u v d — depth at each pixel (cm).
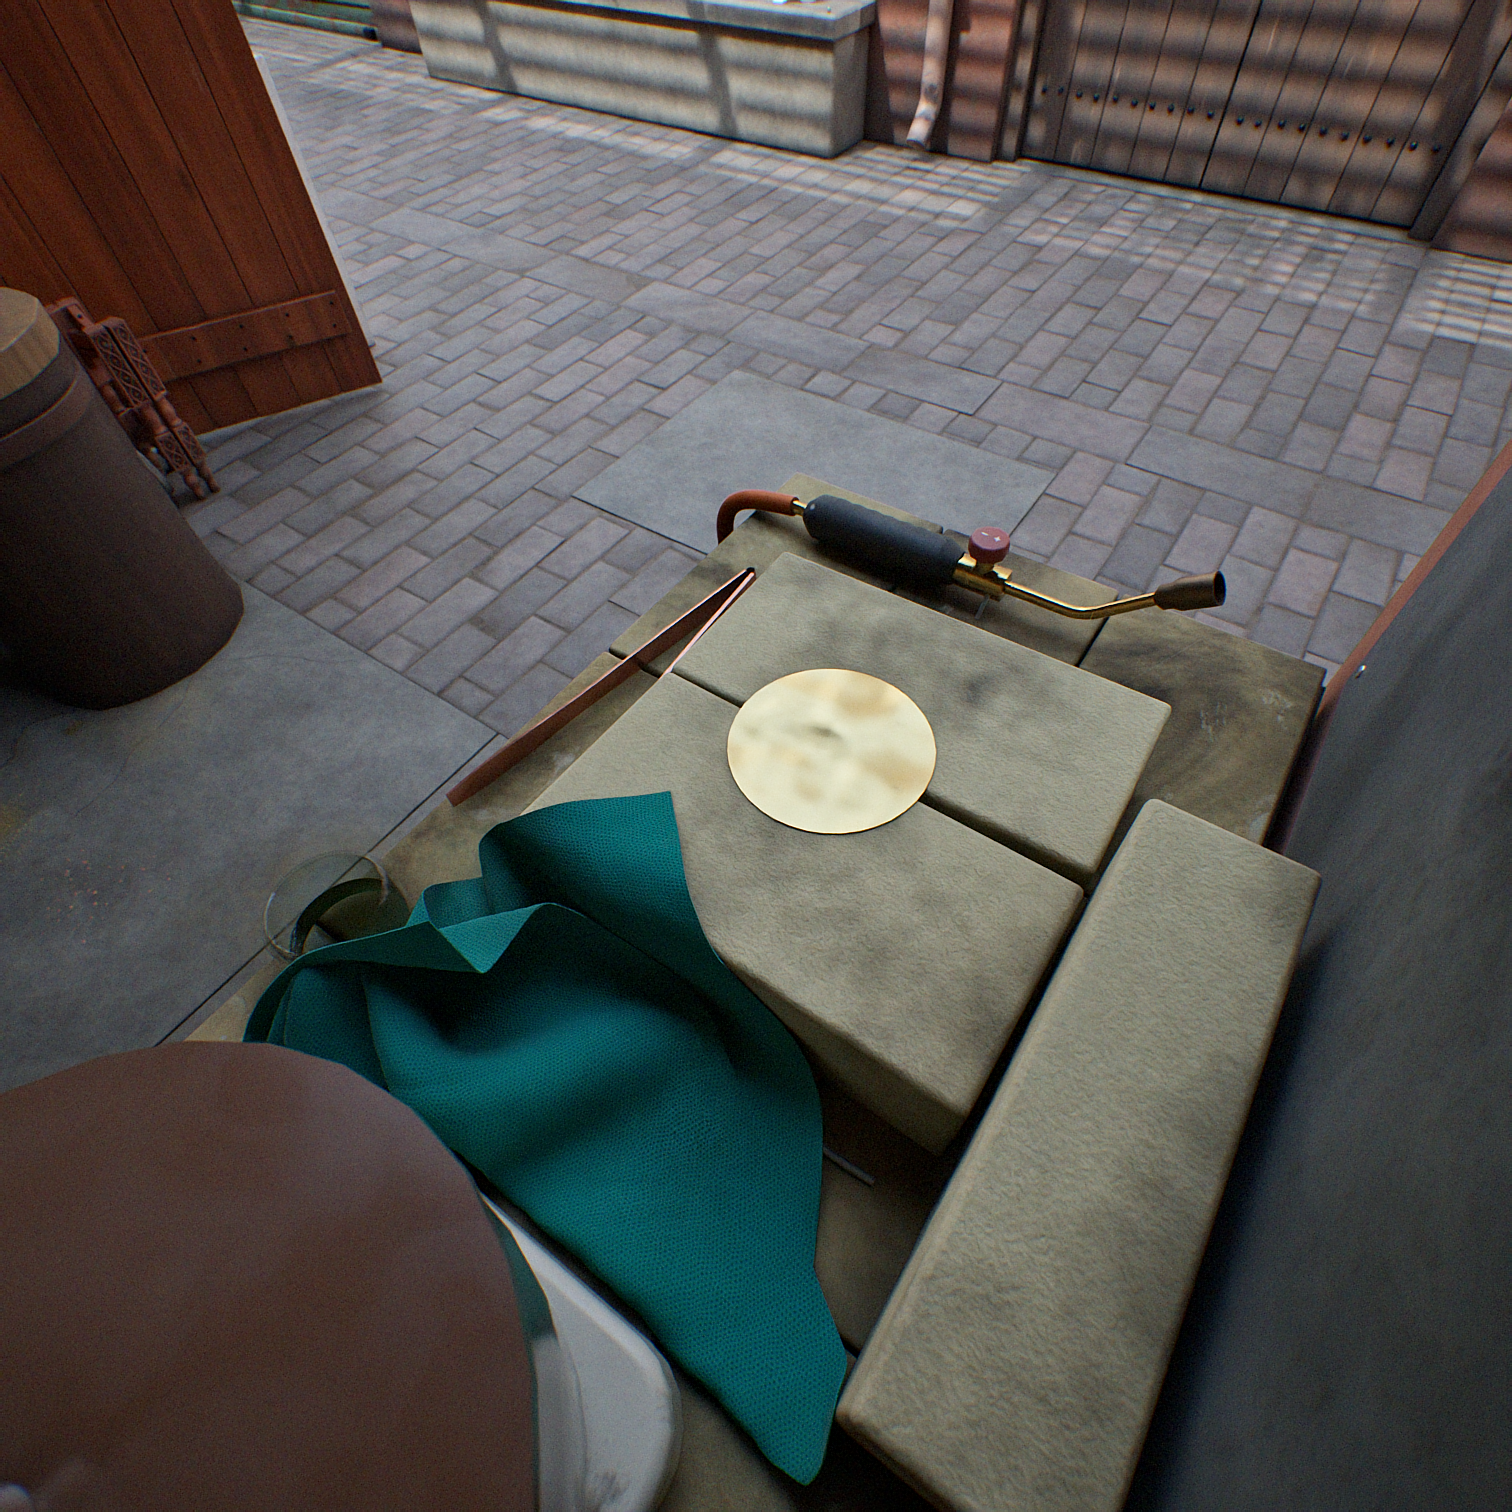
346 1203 18.0
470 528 192.3
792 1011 33.2
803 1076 35.2
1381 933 25.4
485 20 369.9
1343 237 270.5
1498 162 243.0
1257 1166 25.6
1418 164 259.7
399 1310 16.8
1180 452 201.8
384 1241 17.5
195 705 161.4
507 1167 34.2
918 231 283.0
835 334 241.8
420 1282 17.1
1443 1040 19.0
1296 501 189.3
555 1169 34.9
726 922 34.9
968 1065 31.1
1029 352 232.6
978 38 293.8
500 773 47.8
